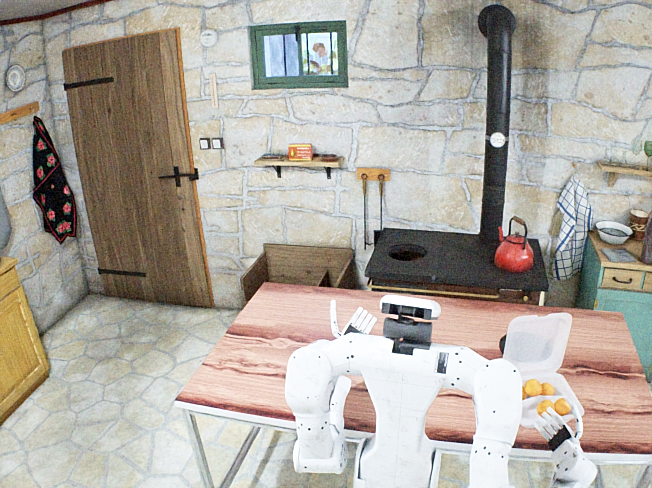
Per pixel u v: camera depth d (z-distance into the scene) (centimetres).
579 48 249.3
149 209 361.5
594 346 192.4
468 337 203.6
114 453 257.8
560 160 281.8
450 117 287.6
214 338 354.2
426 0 259.3
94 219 378.3
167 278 385.9
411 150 302.3
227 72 305.8
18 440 261.8
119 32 307.6
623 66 246.2
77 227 391.3
